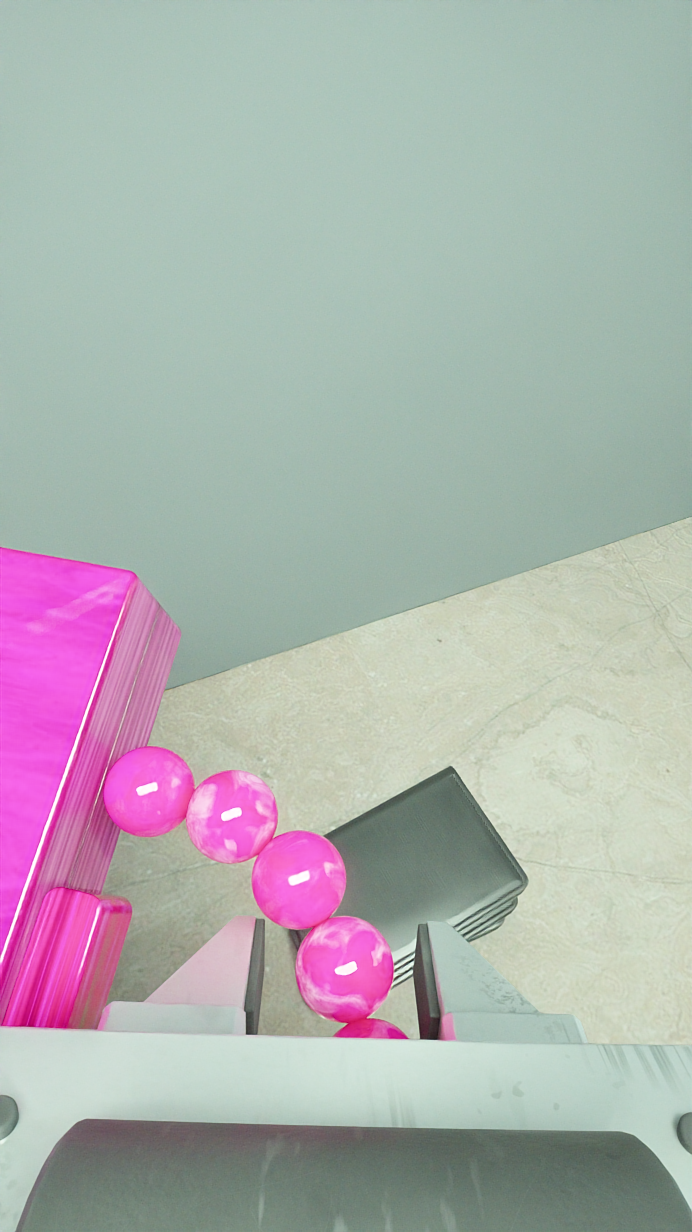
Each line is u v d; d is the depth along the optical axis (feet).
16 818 0.531
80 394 1.032
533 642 1.779
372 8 0.794
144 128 0.805
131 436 1.120
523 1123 0.350
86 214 0.852
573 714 1.679
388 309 1.111
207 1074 0.365
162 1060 0.371
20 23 0.696
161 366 1.045
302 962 0.525
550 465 1.572
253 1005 0.485
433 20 0.825
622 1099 0.363
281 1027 1.345
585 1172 0.272
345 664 1.745
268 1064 0.372
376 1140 0.289
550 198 1.062
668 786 1.590
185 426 1.142
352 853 1.382
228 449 1.210
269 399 1.161
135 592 0.591
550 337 1.279
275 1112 0.350
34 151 0.784
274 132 0.858
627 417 1.539
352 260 1.025
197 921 1.441
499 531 1.699
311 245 0.985
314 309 1.064
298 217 0.949
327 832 1.535
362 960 0.514
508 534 1.723
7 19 0.691
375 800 1.572
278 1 0.758
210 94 0.803
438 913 1.327
